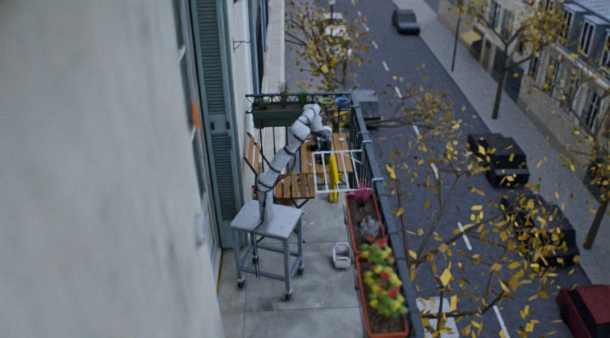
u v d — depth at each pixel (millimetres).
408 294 2195
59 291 700
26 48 622
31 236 628
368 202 2899
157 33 1321
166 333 1307
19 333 575
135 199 1106
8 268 564
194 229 1779
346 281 3623
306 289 3558
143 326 1107
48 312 659
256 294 3514
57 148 719
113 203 961
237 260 3414
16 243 587
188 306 1609
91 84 858
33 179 641
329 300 3468
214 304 2135
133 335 1030
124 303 990
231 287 3569
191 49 2996
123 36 1035
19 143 605
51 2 691
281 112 3859
